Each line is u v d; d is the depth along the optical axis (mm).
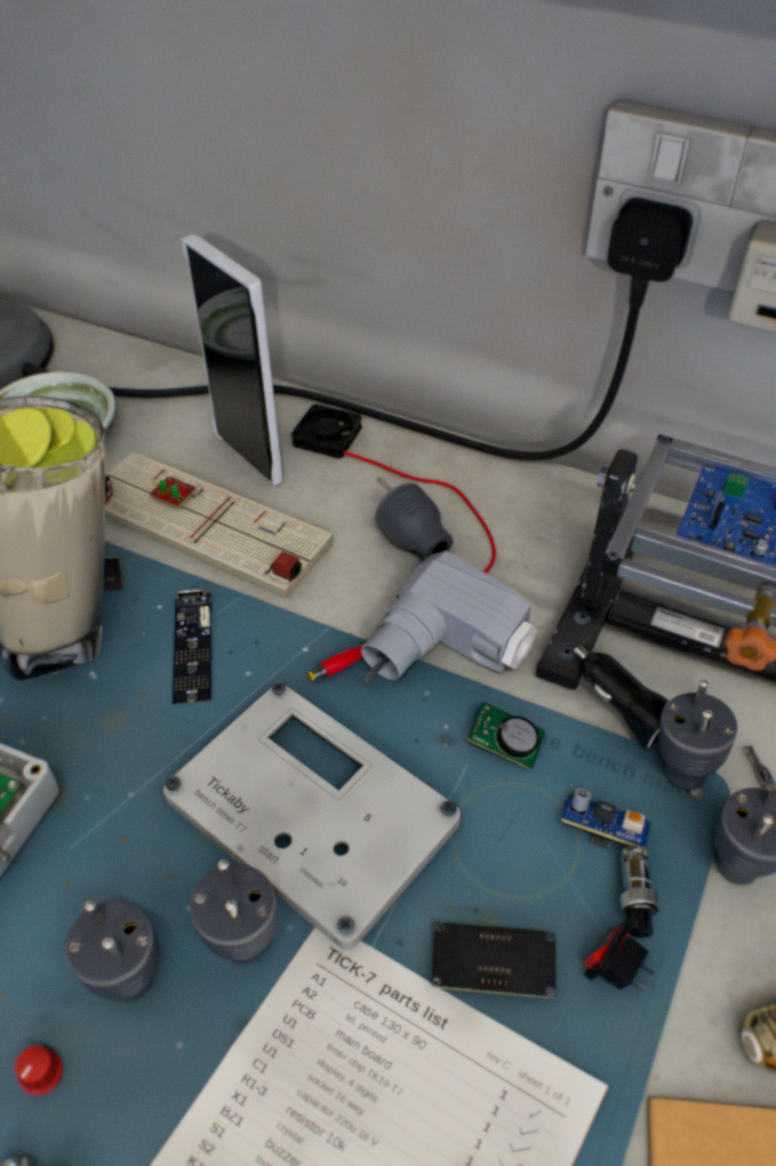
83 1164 397
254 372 610
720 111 504
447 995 444
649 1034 432
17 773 511
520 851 492
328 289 701
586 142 546
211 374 663
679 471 675
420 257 648
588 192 566
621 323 616
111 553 630
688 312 591
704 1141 398
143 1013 439
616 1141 403
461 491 671
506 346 667
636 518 497
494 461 691
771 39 470
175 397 741
